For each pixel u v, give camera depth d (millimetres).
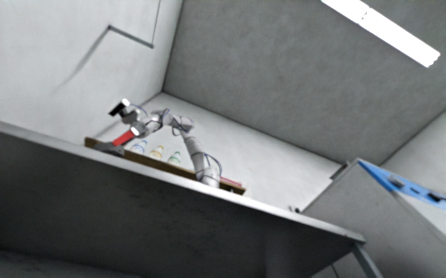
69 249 593
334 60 2165
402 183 659
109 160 399
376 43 2062
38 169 403
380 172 744
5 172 409
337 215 778
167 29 1760
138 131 553
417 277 489
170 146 1471
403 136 2719
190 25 1995
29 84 637
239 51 2128
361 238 549
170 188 430
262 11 1917
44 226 524
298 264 626
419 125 2616
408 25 1965
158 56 1800
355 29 1992
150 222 505
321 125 2639
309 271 653
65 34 701
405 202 573
